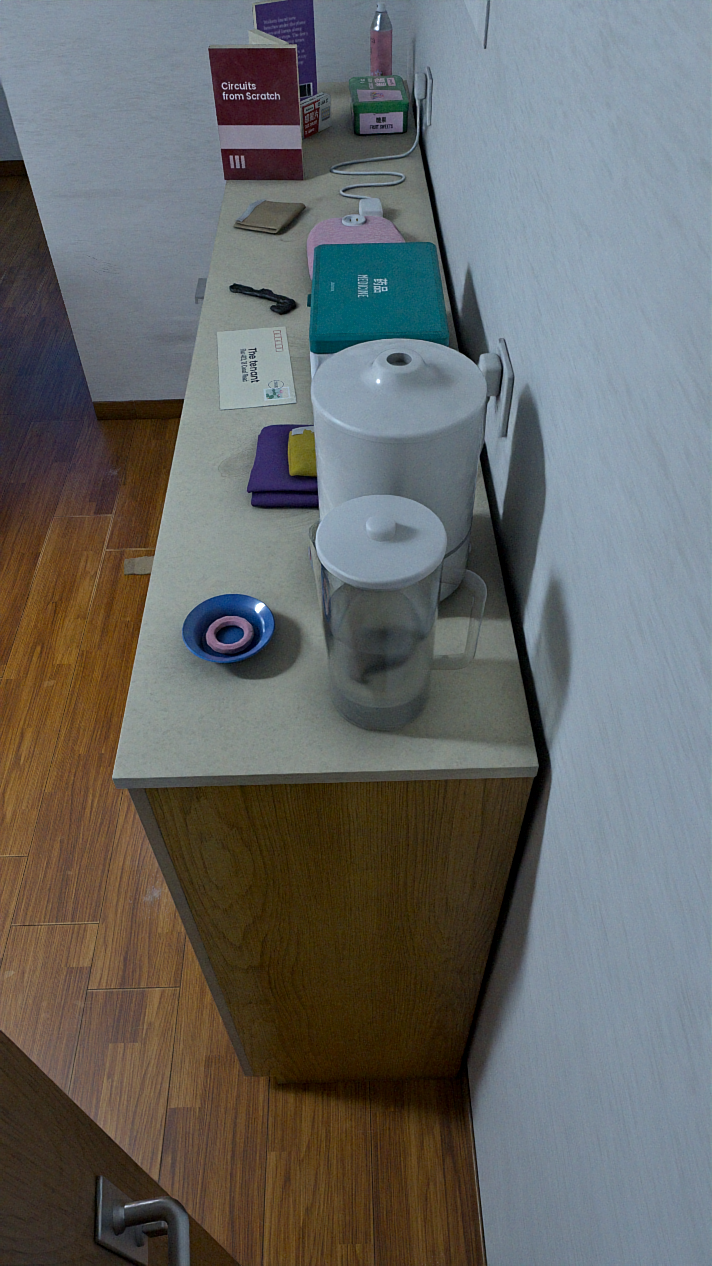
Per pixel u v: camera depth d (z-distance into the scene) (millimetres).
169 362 3003
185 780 838
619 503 606
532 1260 1019
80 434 3115
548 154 783
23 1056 551
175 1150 1607
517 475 972
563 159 731
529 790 876
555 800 830
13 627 2493
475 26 1147
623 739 613
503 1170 1220
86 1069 1703
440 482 835
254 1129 1627
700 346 460
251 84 1657
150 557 2666
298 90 1667
